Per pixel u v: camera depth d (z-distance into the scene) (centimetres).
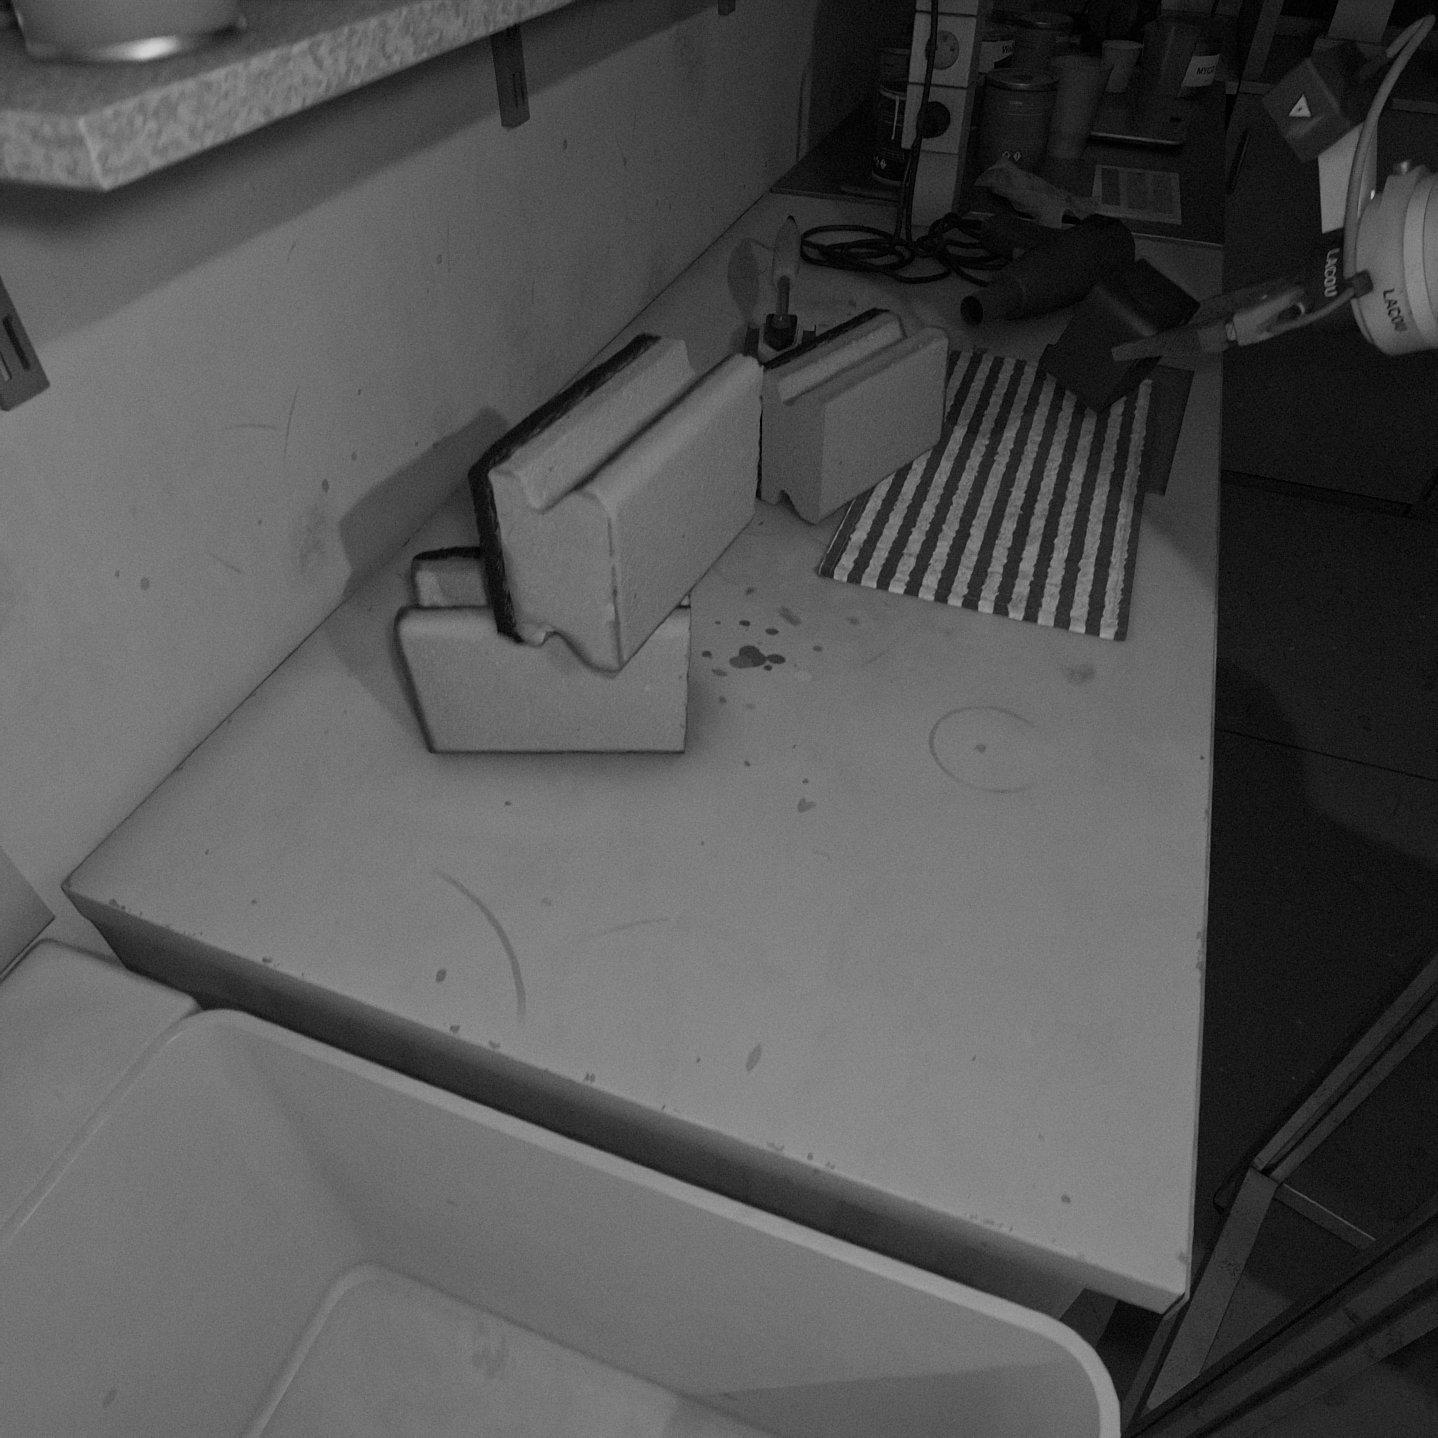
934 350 82.1
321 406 69.6
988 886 57.1
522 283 90.0
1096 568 77.8
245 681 69.2
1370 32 205.2
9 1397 46.8
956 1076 49.1
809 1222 51.2
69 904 59.4
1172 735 65.6
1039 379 100.3
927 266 122.4
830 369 81.0
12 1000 54.1
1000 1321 43.5
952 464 88.7
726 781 62.8
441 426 83.8
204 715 66.3
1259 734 189.6
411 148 71.5
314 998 54.3
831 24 154.3
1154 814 60.9
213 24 30.3
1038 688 68.8
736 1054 50.0
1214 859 168.8
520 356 92.9
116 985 54.8
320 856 58.7
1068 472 87.8
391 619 74.2
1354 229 54.7
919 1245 48.3
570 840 59.5
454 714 61.4
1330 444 232.7
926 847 59.1
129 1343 53.9
